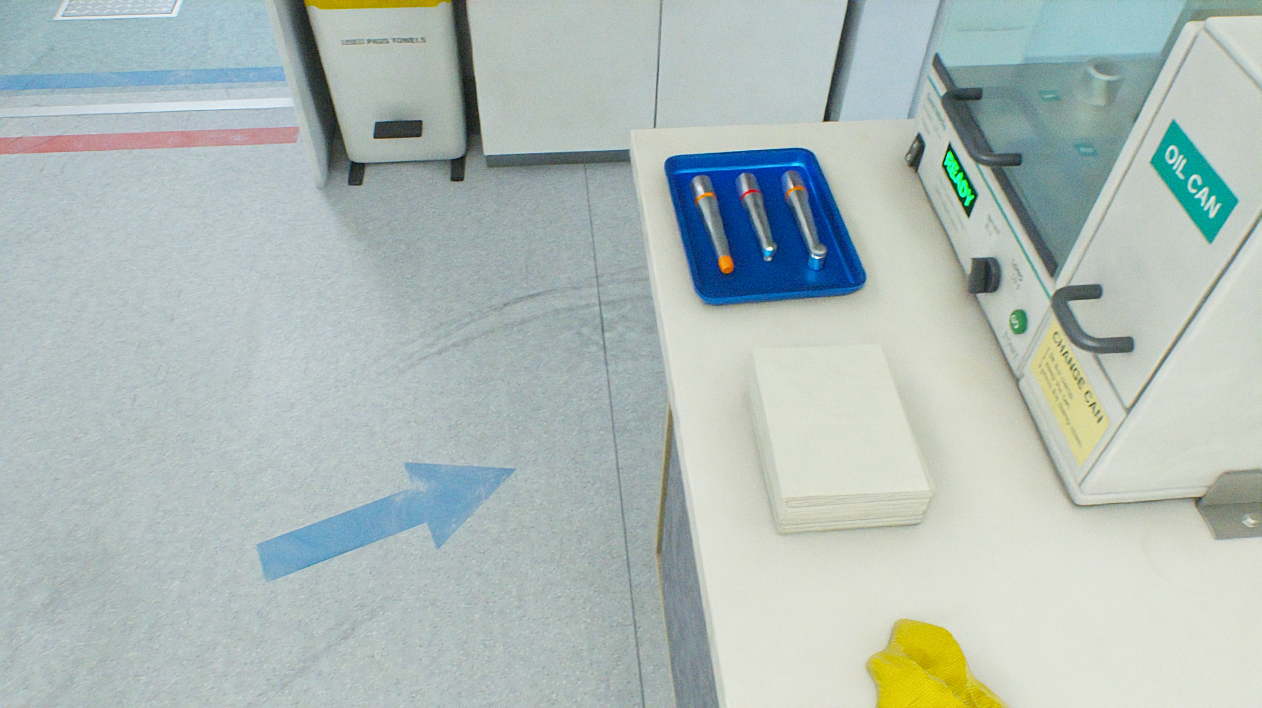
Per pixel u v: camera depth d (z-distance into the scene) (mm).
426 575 1599
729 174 886
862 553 628
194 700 1451
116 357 1899
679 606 1245
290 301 2013
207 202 2218
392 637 1525
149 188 2246
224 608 1551
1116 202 579
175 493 1694
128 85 2522
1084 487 632
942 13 2127
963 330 764
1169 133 526
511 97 2118
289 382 1867
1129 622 600
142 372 1875
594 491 1717
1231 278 486
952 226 812
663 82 2128
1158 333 546
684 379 724
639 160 901
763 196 865
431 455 1760
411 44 2076
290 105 2476
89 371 1874
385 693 1465
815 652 582
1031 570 623
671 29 2032
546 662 1504
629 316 2007
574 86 2113
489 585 1589
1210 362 536
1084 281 618
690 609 1137
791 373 671
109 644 1507
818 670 575
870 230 842
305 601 1563
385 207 2221
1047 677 575
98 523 1650
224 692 1460
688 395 713
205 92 2510
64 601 1553
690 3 1992
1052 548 634
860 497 609
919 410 709
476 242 2148
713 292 782
